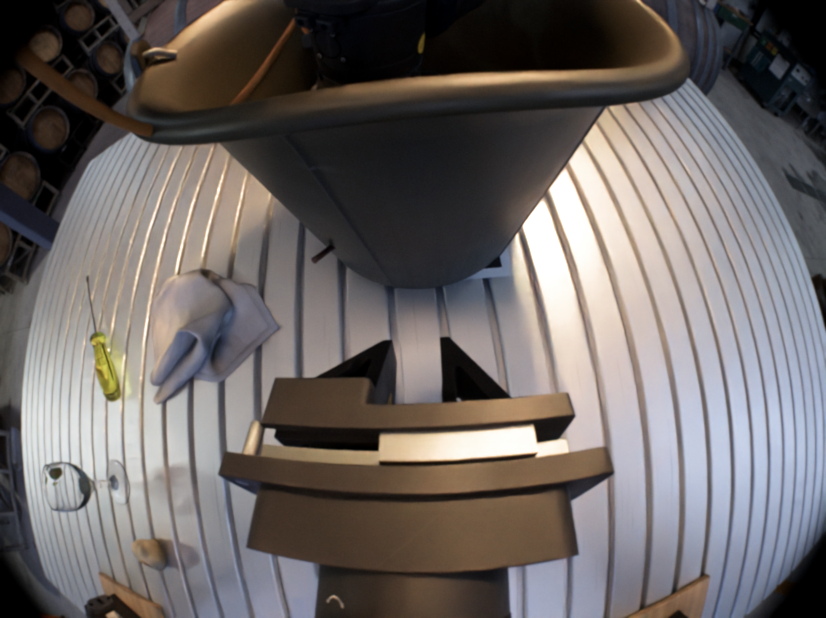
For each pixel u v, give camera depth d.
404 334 0.281
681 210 0.297
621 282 0.277
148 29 0.410
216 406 0.275
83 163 1.906
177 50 0.113
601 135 0.342
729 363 0.233
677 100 0.375
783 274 0.251
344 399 0.081
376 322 0.287
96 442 0.270
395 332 0.295
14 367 1.213
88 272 0.366
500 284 0.288
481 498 0.062
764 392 0.214
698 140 0.338
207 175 0.383
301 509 0.063
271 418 0.078
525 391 0.256
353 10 0.074
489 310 0.293
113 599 0.174
